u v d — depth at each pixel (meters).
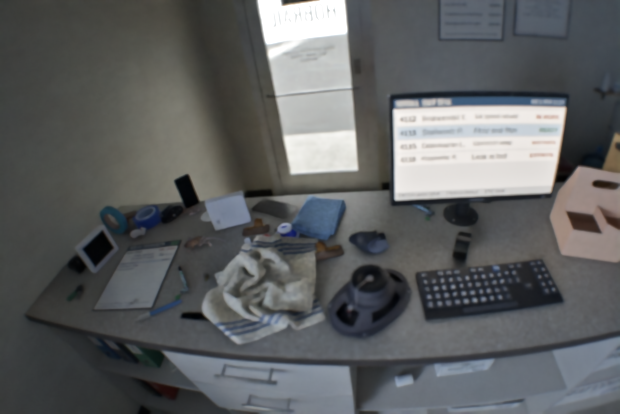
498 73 2.074
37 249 0.851
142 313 0.750
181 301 0.772
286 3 1.961
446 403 0.862
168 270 0.888
